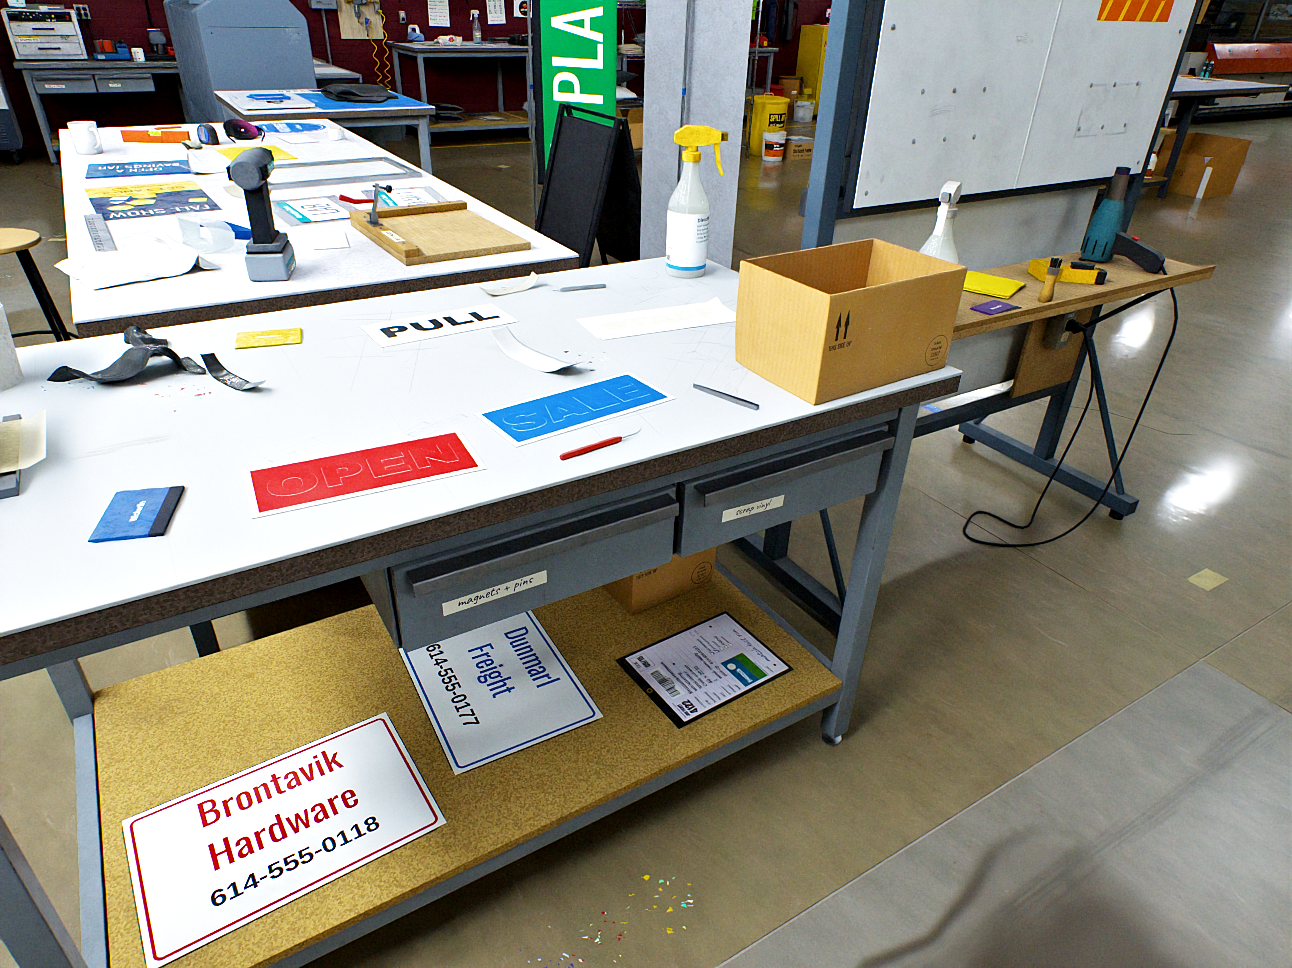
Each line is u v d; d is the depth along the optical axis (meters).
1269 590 2.385
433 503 0.978
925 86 1.771
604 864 1.573
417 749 1.544
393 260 1.824
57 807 1.643
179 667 1.707
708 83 3.318
